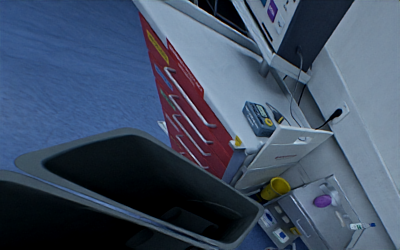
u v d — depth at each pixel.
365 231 1.002
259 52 0.594
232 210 0.629
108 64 1.017
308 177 1.030
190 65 0.376
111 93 0.985
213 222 1.073
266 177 0.862
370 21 0.463
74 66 0.903
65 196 0.241
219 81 0.425
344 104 0.594
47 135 0.766
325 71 0.575
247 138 0.436
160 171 0.493
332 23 0.398
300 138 0.639
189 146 0.711
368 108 0.596
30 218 0.298
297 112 0.661
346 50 0.535
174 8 0.391
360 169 0.722
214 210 0.739
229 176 0.605
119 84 1.027
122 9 1.174
